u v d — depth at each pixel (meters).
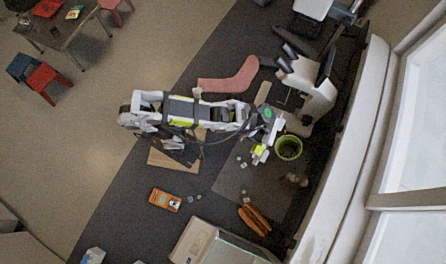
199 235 0.828
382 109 0.653
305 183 0.812
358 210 0.559
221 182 0.946
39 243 1.546
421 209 0.377
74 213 1.705
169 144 0.814
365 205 0.559
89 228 0.869
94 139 1.907
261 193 0.936
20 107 1.985
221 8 2.398
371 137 0.631
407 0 0.729
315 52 1.121
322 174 0.890
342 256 0.521
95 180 1.798
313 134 1.018
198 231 0.838
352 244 0.531
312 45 1.179
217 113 0.651
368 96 0.677
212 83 1.077
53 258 1.479
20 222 1.639
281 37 1.188
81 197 1.749
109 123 1.956
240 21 1.215
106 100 2.024
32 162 1.820
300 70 0.719
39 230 1.639
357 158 0.613
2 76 2.099
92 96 2.034
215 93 1.072
